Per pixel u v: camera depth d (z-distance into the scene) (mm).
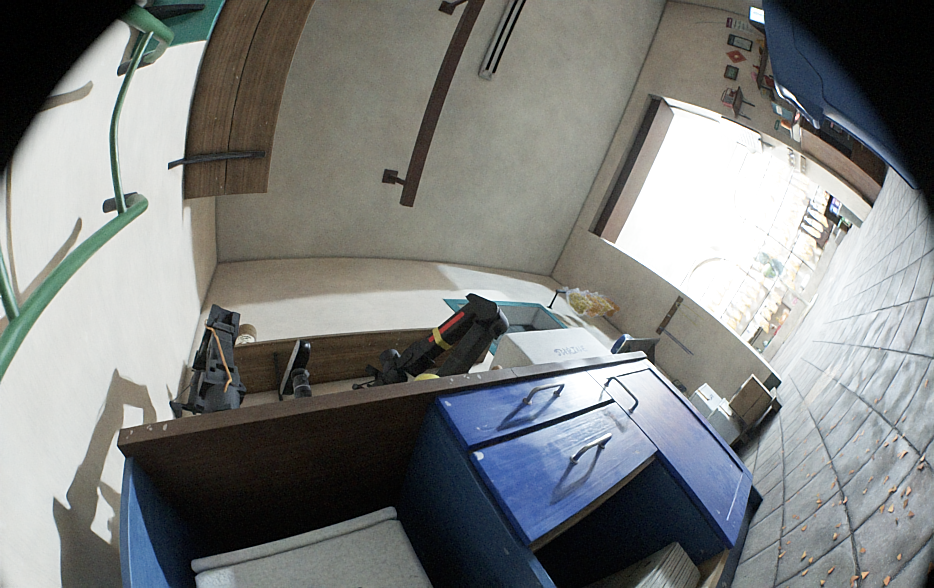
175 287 921
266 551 357
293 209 1897
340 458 533
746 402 1483
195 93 515
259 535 586
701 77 1315
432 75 1531
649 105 2087
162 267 748
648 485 653
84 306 288
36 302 64
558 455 520
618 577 595
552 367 720
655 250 4732
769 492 655
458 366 751
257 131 843
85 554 189
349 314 1791
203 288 1433
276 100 776
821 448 471
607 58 1680
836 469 331
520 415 569
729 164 3711
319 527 699
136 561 196
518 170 2540
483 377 603
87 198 199
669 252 5035
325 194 1946
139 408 572
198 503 407
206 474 378
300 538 389
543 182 2762
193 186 842
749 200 3749
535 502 432
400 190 2226
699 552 527
